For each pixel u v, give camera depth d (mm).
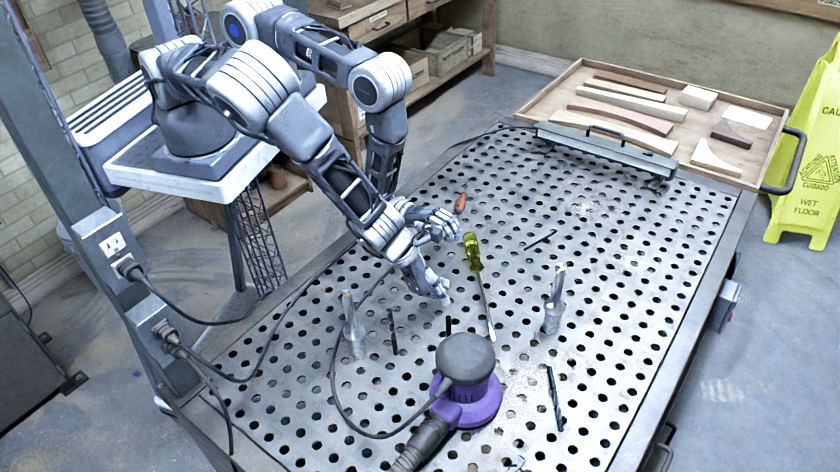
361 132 2980
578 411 935
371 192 918
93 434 1898
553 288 990
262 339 1099
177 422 1890
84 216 721
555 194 1400
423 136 3308
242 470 896
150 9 1069
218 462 1101
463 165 1523
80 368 2129
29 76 600
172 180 1075
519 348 1045
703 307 1088
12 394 1834
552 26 3635
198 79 769
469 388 872
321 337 1094
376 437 877
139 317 820
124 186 1214
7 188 2170
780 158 2437
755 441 1728
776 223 2378
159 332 825
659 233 1264
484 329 1085
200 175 1052
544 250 1245
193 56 853
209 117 1035
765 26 2834
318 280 1219
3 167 2127
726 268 1165
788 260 2342
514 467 846
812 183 2233
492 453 888
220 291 2418
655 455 1726
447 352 863
